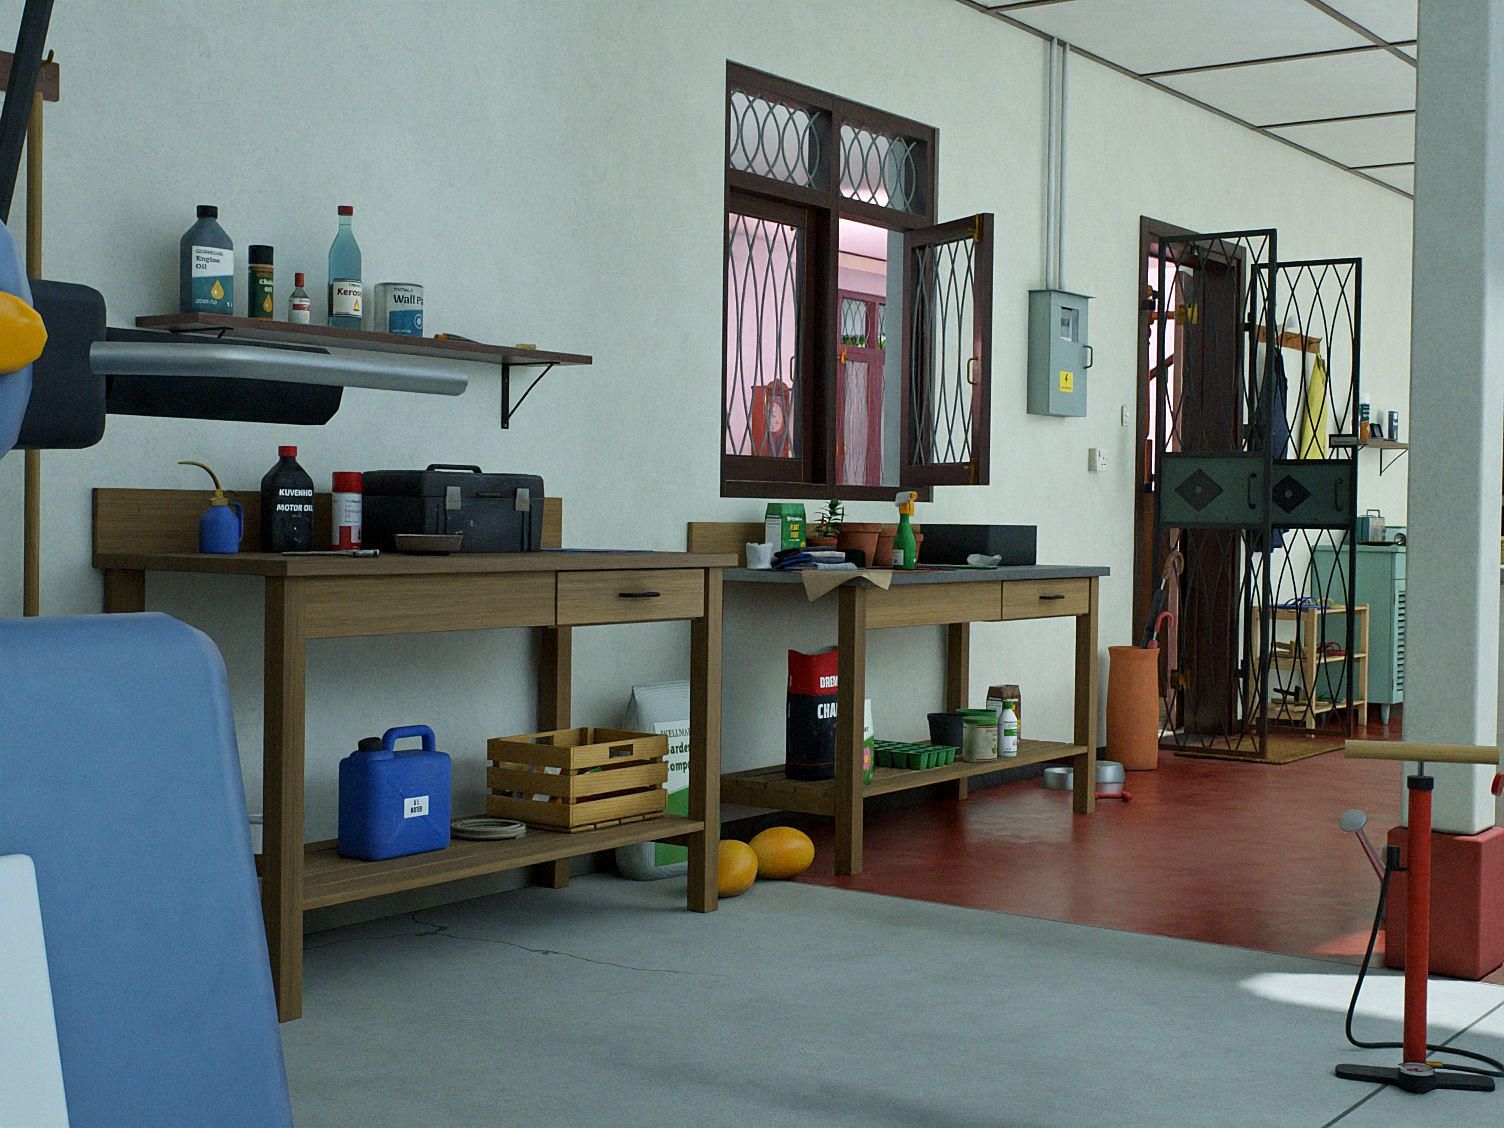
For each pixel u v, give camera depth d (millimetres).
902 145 6696
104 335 697
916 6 6473
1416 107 4226
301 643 3691
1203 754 7942
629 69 5288
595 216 5189
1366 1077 3393
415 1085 3291
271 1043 651
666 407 5452
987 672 6965
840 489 6200
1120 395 7788
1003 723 6080
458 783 4823
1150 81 7860
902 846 5725
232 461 4239
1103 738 7736
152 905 622
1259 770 7574
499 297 4900
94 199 3944
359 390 4530
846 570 5469
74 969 595
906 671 6519
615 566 4382
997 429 6983
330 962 4167
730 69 5680
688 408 5532
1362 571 9397
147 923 619
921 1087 3322
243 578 4271
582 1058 3467
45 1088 573
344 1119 3103
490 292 4874
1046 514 7301
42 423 676
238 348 671
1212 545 8773
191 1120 617
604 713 5266
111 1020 602
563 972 4108
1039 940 4485
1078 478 7507
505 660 4949
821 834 5917
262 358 675
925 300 6481
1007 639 7079
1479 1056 3541
